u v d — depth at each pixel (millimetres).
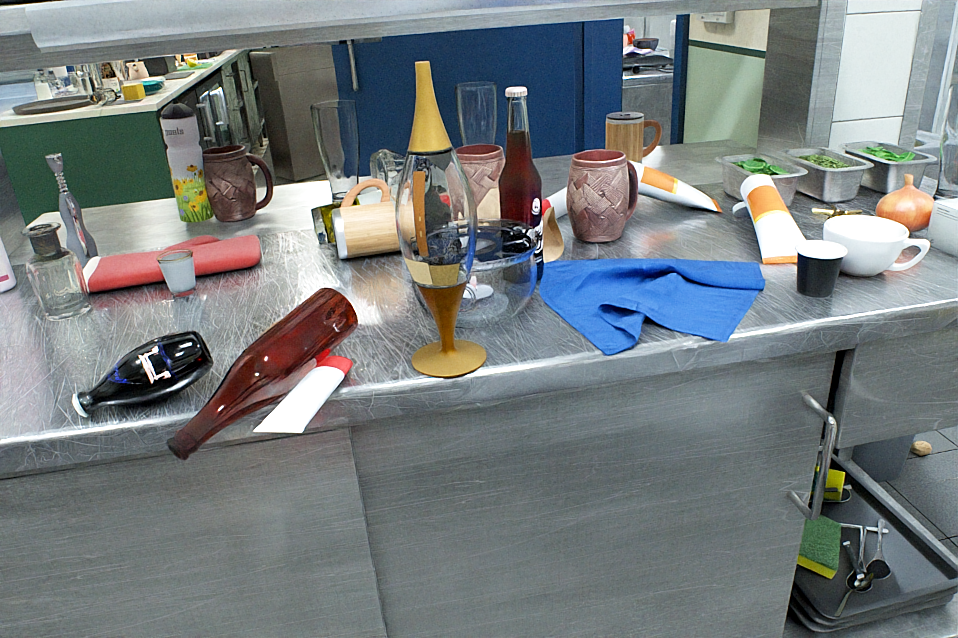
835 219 989
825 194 1237
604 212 1094
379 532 903
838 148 1422
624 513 967
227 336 909
